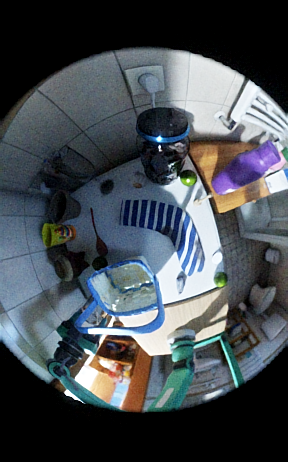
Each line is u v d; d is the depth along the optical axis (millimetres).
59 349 64
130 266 334
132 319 418
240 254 1019
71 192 400
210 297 359
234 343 447
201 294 387
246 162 136
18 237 182
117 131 217
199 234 301
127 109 146
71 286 372
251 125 128
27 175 164
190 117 191
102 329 113
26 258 200
